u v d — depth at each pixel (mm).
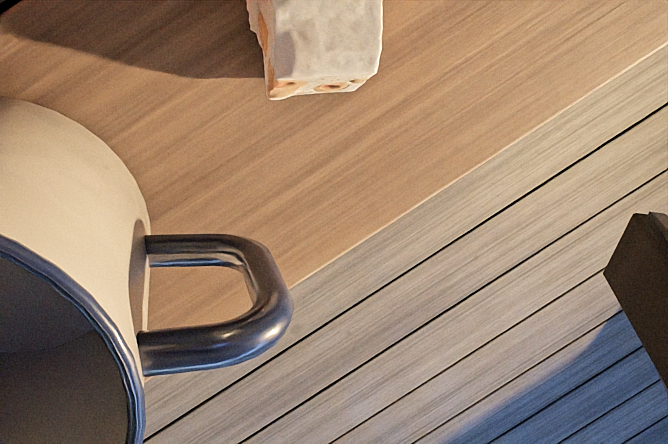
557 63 198
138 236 155
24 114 152
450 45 187
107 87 169
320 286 1245
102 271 116
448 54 188
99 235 126
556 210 1307
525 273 1357
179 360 122
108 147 172
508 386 1489
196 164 183
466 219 1262
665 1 198
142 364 120
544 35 193
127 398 113
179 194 186
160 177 182
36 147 136
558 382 1524
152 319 201
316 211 199
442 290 1322
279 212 196
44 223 110
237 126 181
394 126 193
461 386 1452
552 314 1426
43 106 167
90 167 148
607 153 1277
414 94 191
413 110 193
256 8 168
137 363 117
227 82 176
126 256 135
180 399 1277
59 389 172
